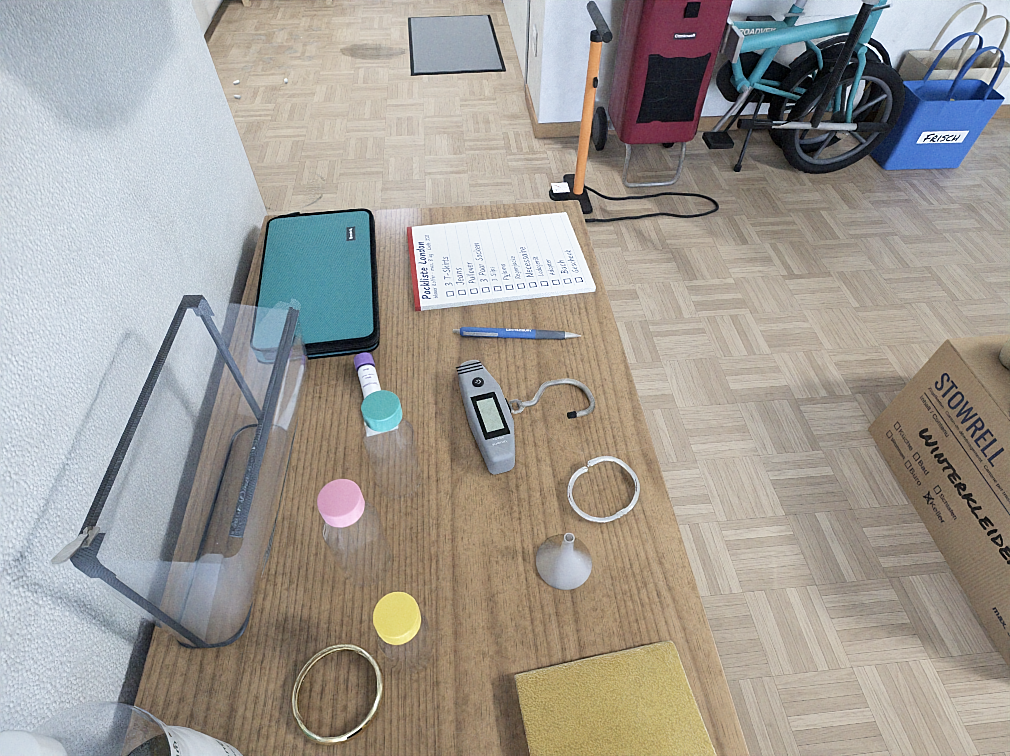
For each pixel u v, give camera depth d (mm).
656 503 513
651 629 446
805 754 1040
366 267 674
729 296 1793
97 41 460
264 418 366
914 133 2136
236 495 513
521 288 677
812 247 1948
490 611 454
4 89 359
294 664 428
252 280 692
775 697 1097
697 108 1944
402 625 368
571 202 798
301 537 490
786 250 1937
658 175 2213
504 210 785
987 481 1152
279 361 396
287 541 488
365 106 2530
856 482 1388
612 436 557
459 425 564
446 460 539
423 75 2725
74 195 419
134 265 490
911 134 2139
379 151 2300
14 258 357
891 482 1389
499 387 560
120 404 457
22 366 358
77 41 435
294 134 2375
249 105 2525
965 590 1222
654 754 381
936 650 1153
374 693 417
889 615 1194
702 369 1606
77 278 415
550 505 511
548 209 787
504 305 669
